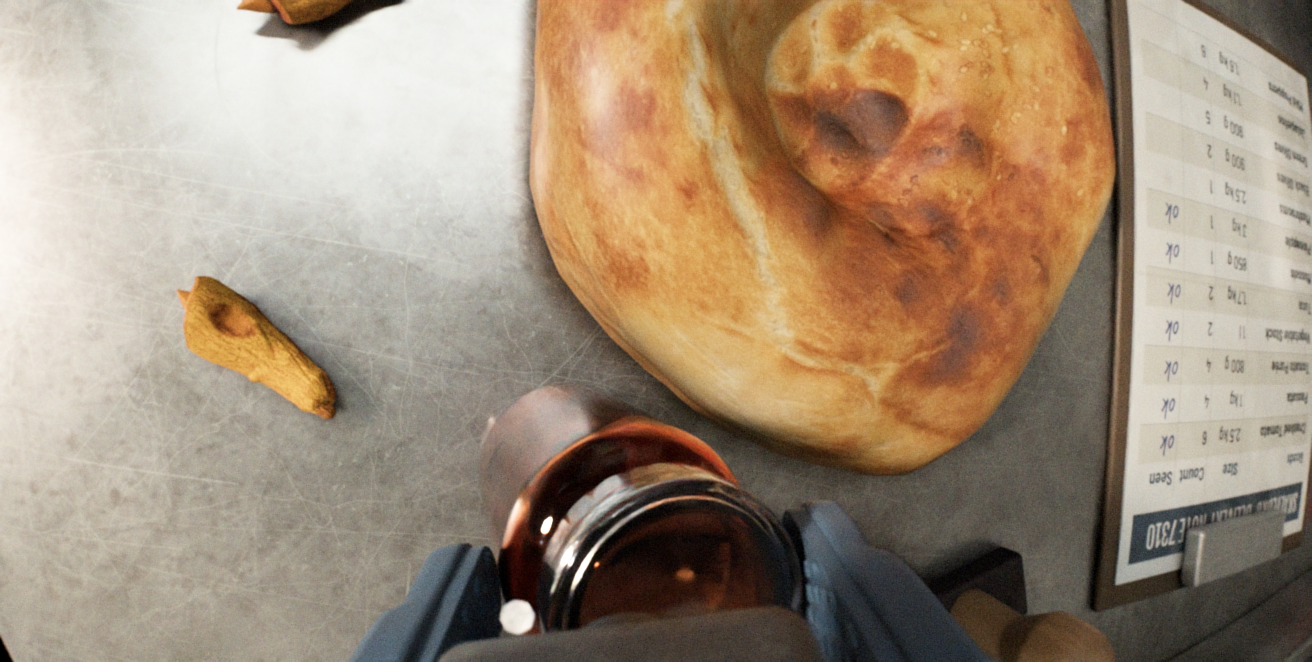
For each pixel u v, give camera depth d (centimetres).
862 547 9.6
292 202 16.9
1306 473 34.5
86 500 15.0
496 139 18.8
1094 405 27.5
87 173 15.1
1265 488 32.4
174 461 15.8
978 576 23.6
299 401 15.9
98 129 15.2
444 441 18.3
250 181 16.5
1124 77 28.0
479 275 18.6
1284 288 33.1
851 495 22.9
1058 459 26.6
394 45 17.8
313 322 17.1
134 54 15.4
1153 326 28.3
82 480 15.0
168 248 15.8
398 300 17.9
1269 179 32.6
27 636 14.1
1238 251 31.1
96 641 14.9
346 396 17.4
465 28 18.5
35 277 14.6
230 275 16.4
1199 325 29.7
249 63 16.5
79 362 15.0
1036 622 19.7
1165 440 28.6
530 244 19.1
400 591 17.8
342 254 17.4
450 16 18.4
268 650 16.5
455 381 18.4
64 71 14.8
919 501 24.0
